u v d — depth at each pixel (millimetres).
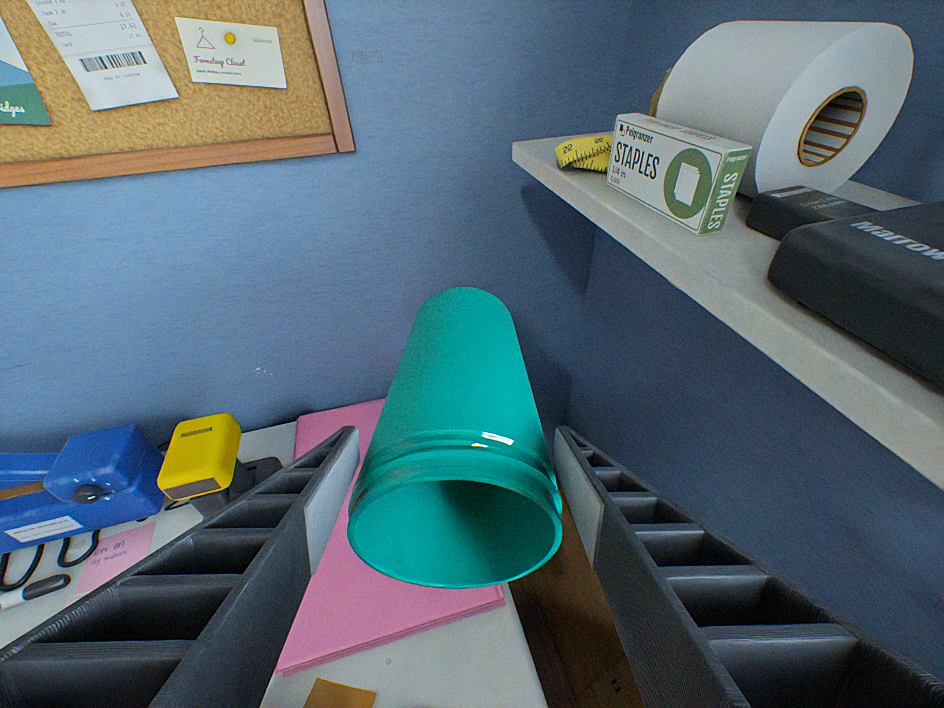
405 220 584
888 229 171
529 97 531
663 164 260
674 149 249
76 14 370
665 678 70
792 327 176
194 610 73
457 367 160
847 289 160
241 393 686
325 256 583
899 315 146
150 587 71
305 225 549
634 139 280
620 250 629
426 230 602
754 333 194
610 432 786
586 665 937
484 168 571
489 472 121
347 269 605
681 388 559
